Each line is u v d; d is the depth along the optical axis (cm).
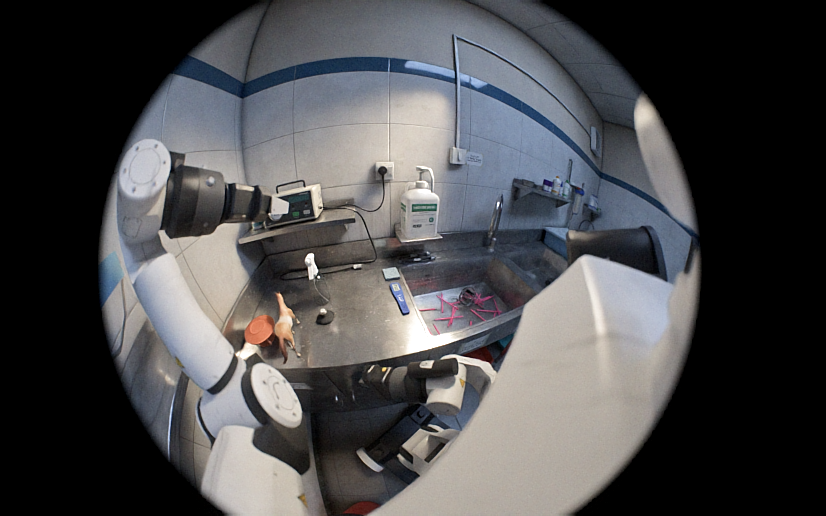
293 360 45.1
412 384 29.1
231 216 14.6
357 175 73.0
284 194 51.8
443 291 108.5
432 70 47.0
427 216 77.8
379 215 87.0
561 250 107.5
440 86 53.4
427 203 74.3
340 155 65.6
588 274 6.2
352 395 63.2
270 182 61.6
